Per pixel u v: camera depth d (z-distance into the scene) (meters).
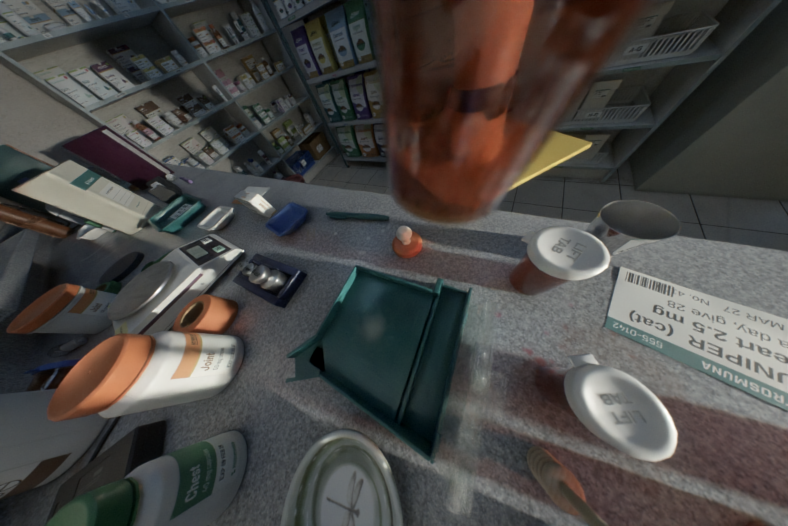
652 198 1.058
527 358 0.154
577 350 0.148
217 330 0.246
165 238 0.481
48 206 0.651
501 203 1.328
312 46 1.321
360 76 1.400
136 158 0.753
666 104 0.878
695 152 0.879
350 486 0.134
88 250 0.587
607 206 0.150
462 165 0.413
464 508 0.120
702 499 0.101
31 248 0.496
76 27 0.905
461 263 0.218
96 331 0.325
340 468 0.141
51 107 1.031
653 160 1.048
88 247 0.603
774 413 0.110
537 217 0.225
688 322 0.140
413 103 1.592
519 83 1.198
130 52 1.140
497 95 0.302
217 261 0.306
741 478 0.101
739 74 0.759
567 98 1.027
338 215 0.321
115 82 1.070
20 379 0.300
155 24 1.194
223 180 0.617
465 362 0.164
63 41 0.939
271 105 1.889
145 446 0.182
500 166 0.379
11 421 0.177
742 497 0.099
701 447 0.110
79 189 0.456
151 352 0.157
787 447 0.103
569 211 1.152
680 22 0.794
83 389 0.133
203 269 0.293
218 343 0.206
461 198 0.358
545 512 0.112
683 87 0.815
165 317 0.270
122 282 0.411
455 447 0.137
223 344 0.210
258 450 0.168
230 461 0.154
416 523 0.122
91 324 0.315
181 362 0.169
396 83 1.305
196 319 0.229
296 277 0.256
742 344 0.127
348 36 1.189
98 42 1.084
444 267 0.221
